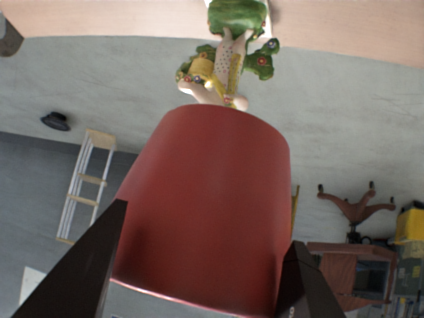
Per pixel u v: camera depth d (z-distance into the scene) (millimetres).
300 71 1496
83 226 3170
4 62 1933
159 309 2845
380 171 2428
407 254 2844
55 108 2568
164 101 2083
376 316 5400
